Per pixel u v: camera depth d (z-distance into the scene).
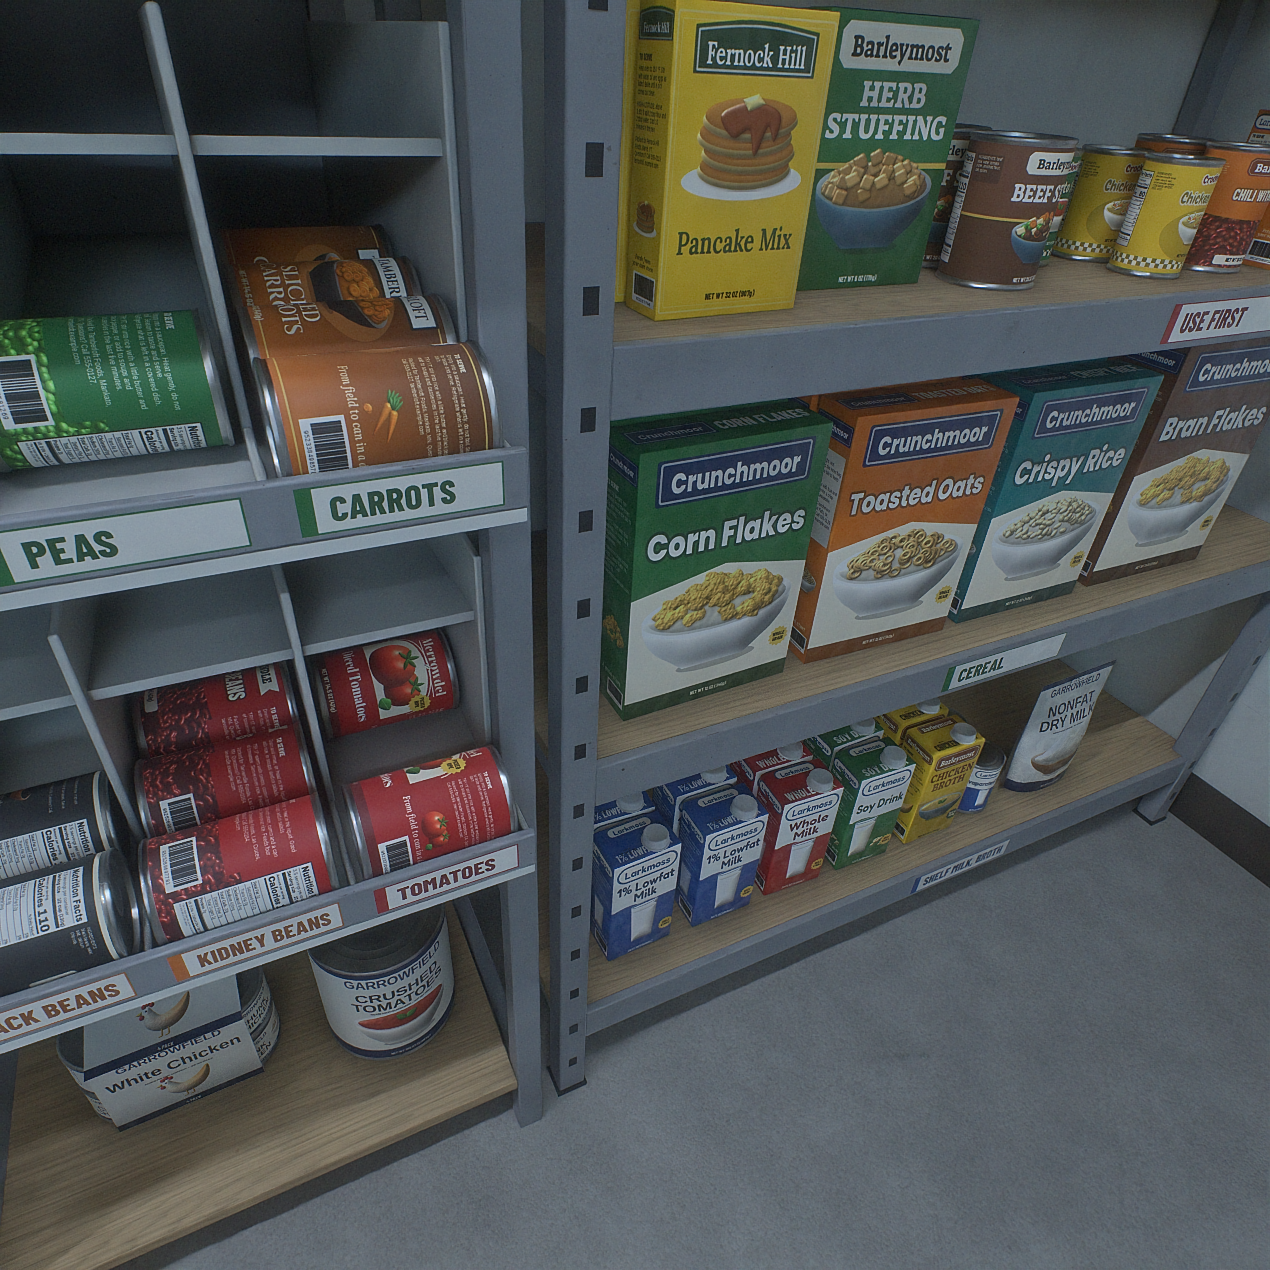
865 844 1.183
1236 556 1.162
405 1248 0.929
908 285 0.733
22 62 0.658
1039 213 0.698
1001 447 0.840
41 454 0.418
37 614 0.602
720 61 0.518
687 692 0.834
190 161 0.389
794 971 1.235
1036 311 0.684
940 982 1.232
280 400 0.387
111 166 0.716
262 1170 0.876
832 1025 1.169
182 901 0.518
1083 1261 0.951
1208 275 0.840
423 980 0.930
